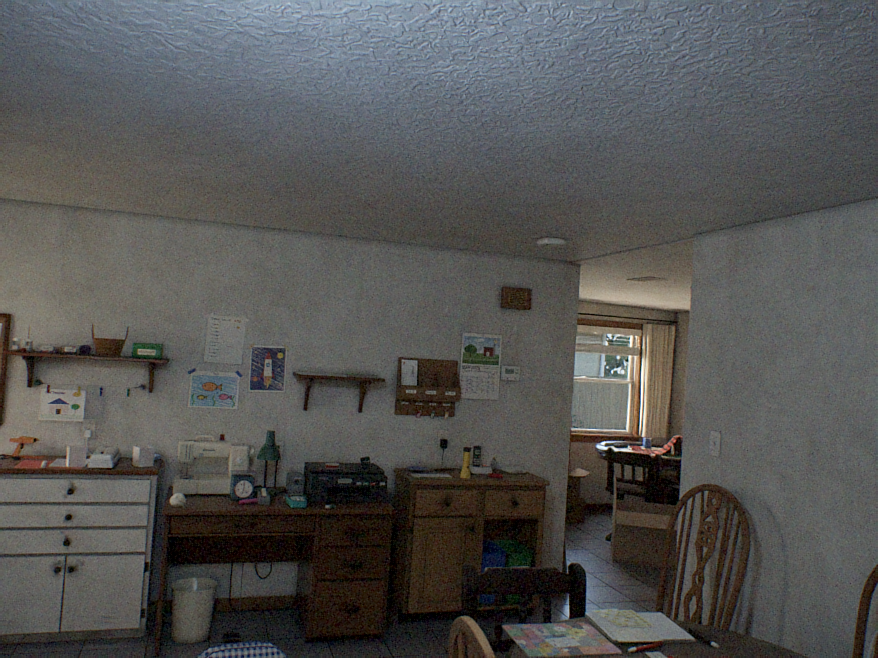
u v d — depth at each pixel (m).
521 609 2.725
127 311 4.168
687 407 3.634
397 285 4.650
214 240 4.315
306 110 2.093
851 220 2.777
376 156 2.554
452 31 1.508
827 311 2.854
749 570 3.151
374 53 1.649
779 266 3.113
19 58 1.830
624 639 2.275
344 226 4.154
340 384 4.534
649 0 1.323
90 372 4.108
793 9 1.321
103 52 1.752
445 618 4.400
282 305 4.431
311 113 2.117
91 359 4.110
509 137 2.223
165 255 4.232
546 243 4.052
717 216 3.187
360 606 3.933
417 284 4.690
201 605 3.838
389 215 3.704
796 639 2.882
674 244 3.942
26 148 2.783
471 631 1.360
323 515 3.898
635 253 4.361
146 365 4.196
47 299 4.045
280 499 4.040
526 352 4.917
